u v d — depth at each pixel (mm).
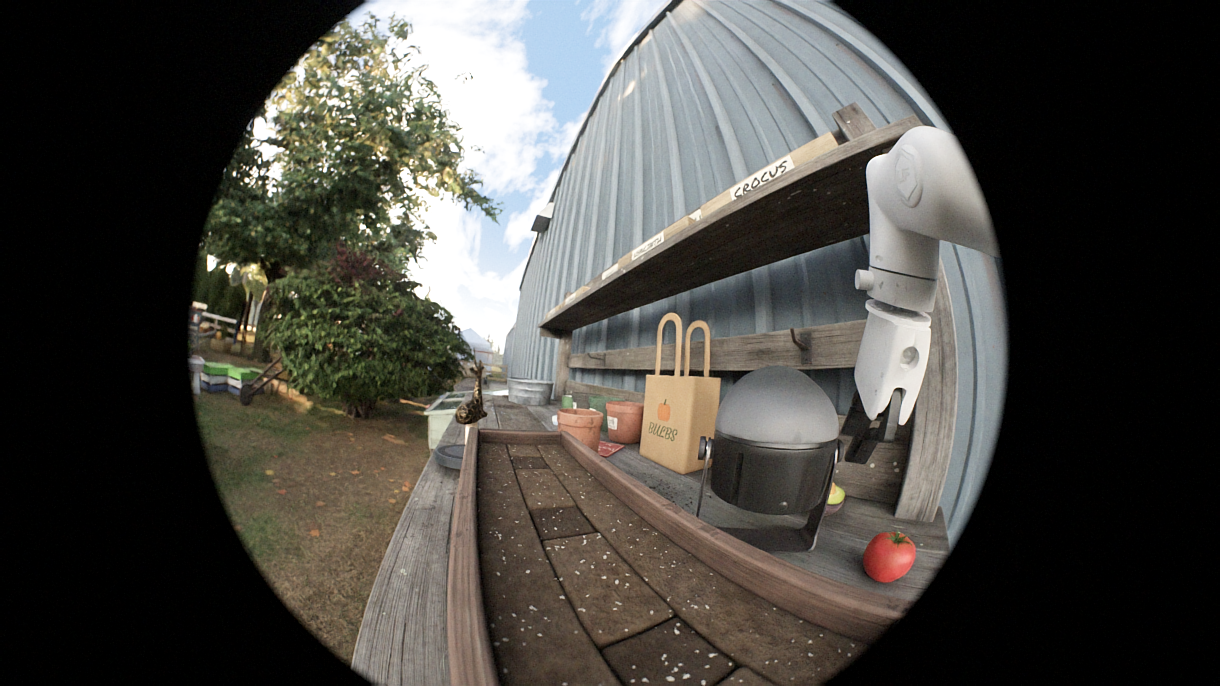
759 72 455
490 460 247
